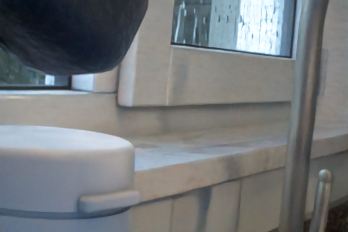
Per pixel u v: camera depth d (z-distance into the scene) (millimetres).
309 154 567
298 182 565
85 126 659
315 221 640
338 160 1094
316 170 1003
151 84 709
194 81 787
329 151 915
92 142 128
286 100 1039
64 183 116
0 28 70
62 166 115
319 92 1153
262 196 835
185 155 616
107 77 680
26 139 123
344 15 1167
